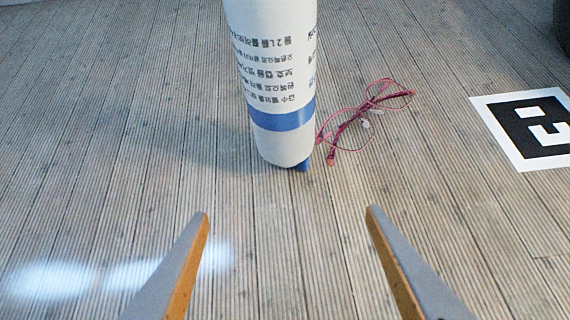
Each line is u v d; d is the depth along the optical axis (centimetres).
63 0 52.1
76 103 36.0
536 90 32.3
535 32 38.3
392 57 37.2
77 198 28.1
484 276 21.9
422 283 8.7
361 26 41.6
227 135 31.5
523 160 27.3
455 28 39.9
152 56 40.6
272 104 19.5
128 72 38.9
